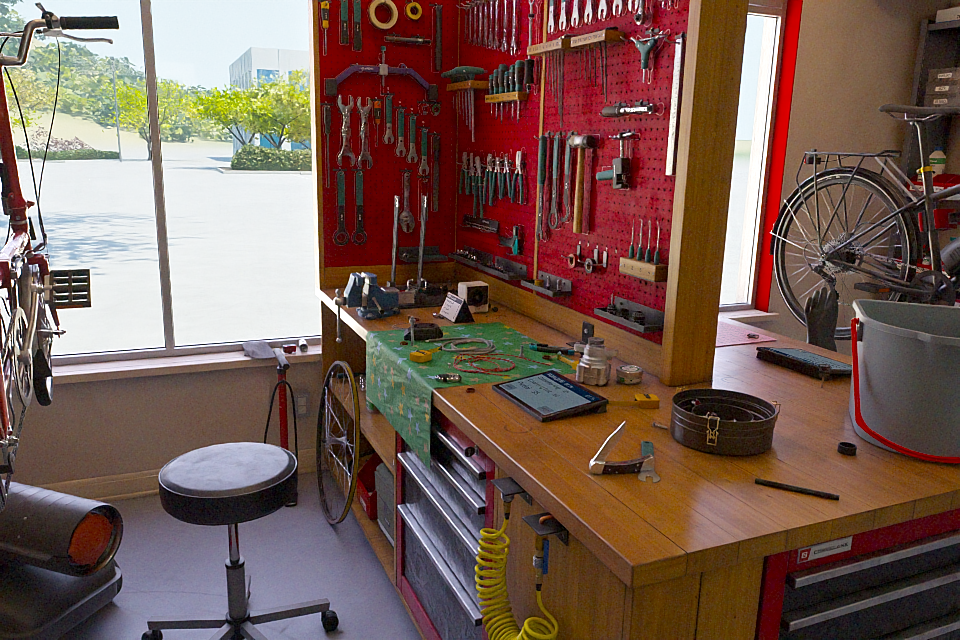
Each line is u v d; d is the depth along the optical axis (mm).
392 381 2180
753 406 1634
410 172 3160
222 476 1979
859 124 4318
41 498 2079
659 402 1770
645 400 1766
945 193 2679
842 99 4227
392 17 2966
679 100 1859
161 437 3146
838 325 4603
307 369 3332
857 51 4195
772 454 1520
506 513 1460
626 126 2072
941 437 1486
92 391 3001
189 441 3195
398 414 2144
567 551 1324
